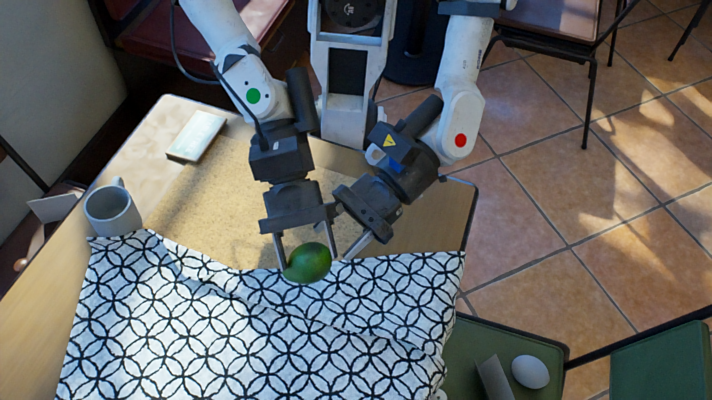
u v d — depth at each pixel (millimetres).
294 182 794
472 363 1153
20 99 1528
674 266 1868
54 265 961
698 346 856
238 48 769
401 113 2224
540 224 1940
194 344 887
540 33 1862
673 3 2787
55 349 875
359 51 1142
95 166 1914
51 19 1549
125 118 2000
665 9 2752
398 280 975
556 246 1890
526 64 2446
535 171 2083
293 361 880
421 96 2289
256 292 927
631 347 1004
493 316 1724
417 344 888
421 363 888
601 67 2461
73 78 1705
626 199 2027
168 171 1095
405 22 2536
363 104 1189
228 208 1046
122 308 917
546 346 1193
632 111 2305
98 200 965
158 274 957
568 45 1871
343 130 1248
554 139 2186
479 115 856
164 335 894
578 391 1600
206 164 1105
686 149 2193
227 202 1054
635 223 1965
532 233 1916
